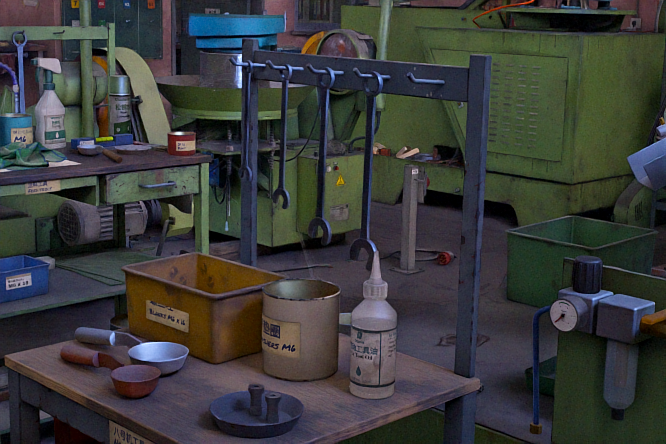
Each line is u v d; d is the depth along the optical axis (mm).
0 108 4342
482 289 4836
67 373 1279
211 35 4609
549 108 5862
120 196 2952
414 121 6907
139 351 1302
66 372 1282
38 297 2920
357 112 5352
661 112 5949
